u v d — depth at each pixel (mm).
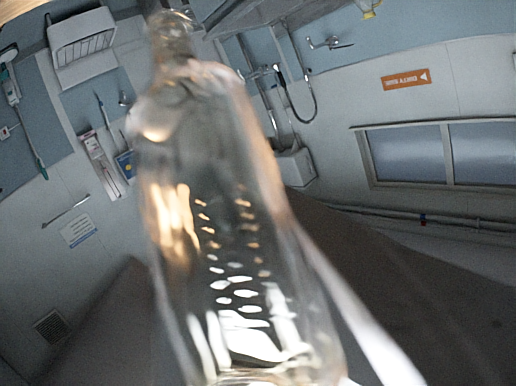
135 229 2295
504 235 1175
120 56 2070
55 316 1787
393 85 1349
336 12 1329
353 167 1901
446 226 1488
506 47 775
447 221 1464
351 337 1289
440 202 1496
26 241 1672
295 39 1639
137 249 2311
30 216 1697
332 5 1305
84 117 1940
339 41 1432
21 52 1472
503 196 1172
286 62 1810
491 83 934
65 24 1380
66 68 1744
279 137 2228
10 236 1576
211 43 2208
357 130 1678
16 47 1356
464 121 1128
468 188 1359
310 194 2429
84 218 1997
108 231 2138
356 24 1292
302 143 2155
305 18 1477
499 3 668
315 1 1353
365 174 1852
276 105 2129
